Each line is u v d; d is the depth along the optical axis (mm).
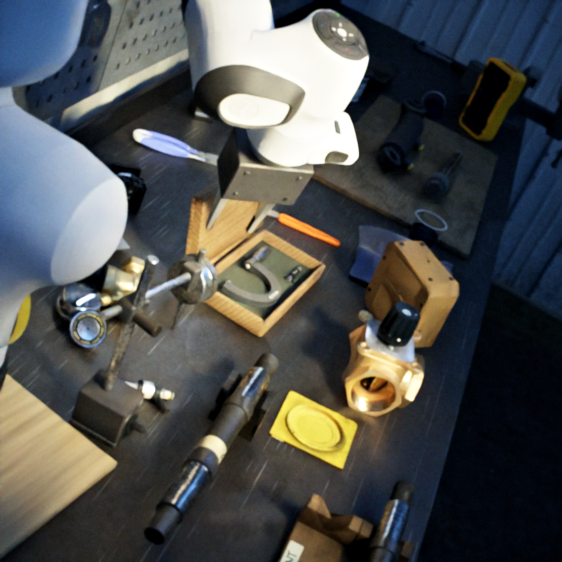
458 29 3045
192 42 902
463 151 2134
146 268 865
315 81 884
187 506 850
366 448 1121
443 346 1390
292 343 1248
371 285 1382
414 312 1163
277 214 1527
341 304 1380
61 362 1041
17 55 563
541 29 2927
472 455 2691
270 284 1312
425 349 1364
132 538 869
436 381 1303
